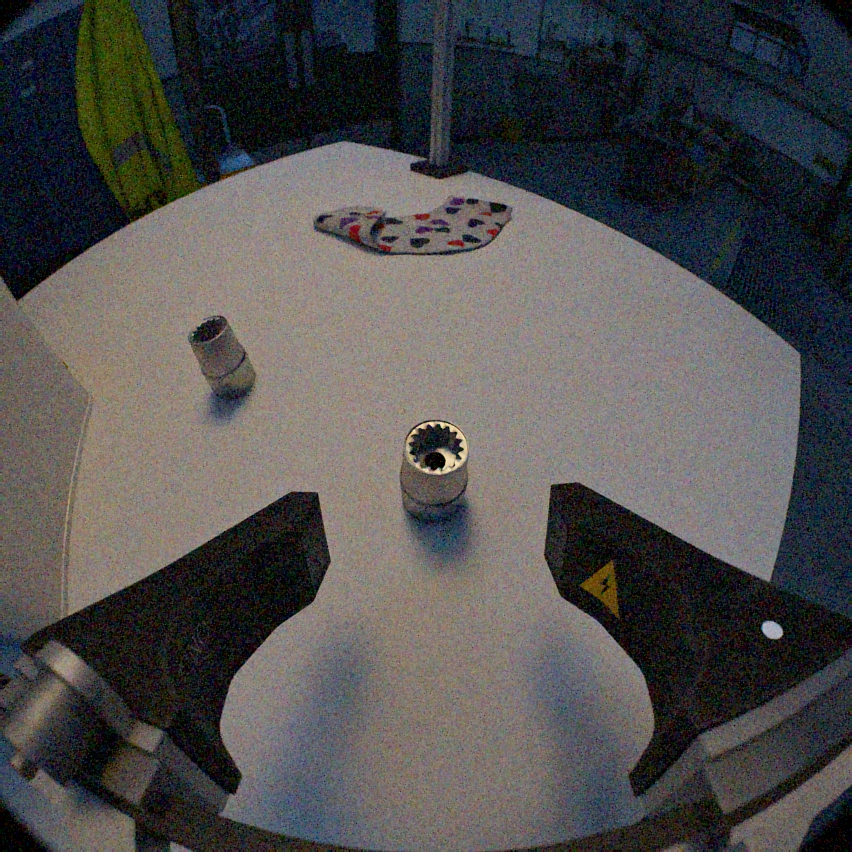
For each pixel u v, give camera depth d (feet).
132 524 0.514
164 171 2.193
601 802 0.287
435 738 0.365
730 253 7.322
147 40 3.356
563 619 0.461
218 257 1.027
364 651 0.435
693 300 0.956
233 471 0.589
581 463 0.613
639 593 0.207
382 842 0.265
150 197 2.266
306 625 0.451
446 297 0.876
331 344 0.772
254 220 1.187
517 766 0.337
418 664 0.427
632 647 0.208
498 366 0.743
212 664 0.185
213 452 0.609
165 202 2.484
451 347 0.771
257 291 0.897
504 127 11.038
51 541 0.424
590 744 0.347
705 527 0.533
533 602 0.478
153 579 0.195
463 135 10.810
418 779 0.329
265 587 0.255
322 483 0.584
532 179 8.675
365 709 0.387
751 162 13.418
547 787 0.313
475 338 0.790
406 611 0.471
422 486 0.461
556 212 1.252
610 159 11.766
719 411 0.692
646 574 0.201
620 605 0.225
